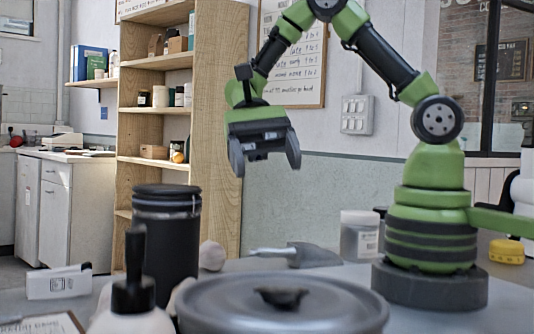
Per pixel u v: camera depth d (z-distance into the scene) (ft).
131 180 12.710
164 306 2.738
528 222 2.498
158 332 1.402
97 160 12.749
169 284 2.741
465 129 23.123
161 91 11.520
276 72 9.871
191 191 2.780
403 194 2.865
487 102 8.771
